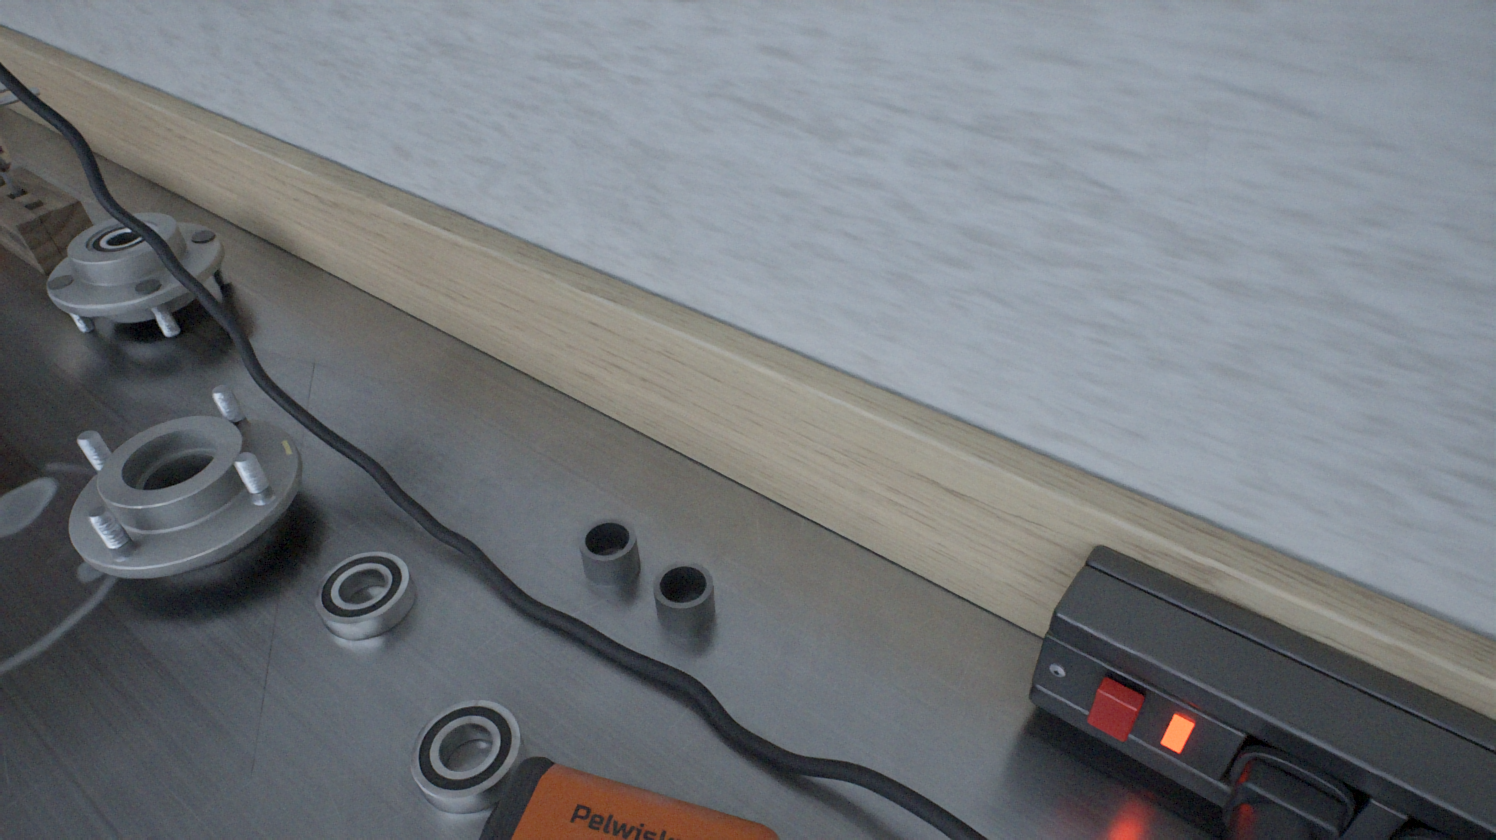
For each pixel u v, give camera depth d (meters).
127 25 0.689
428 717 0.381
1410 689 0.295
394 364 0.565
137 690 0.396
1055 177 0.305
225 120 0.656
